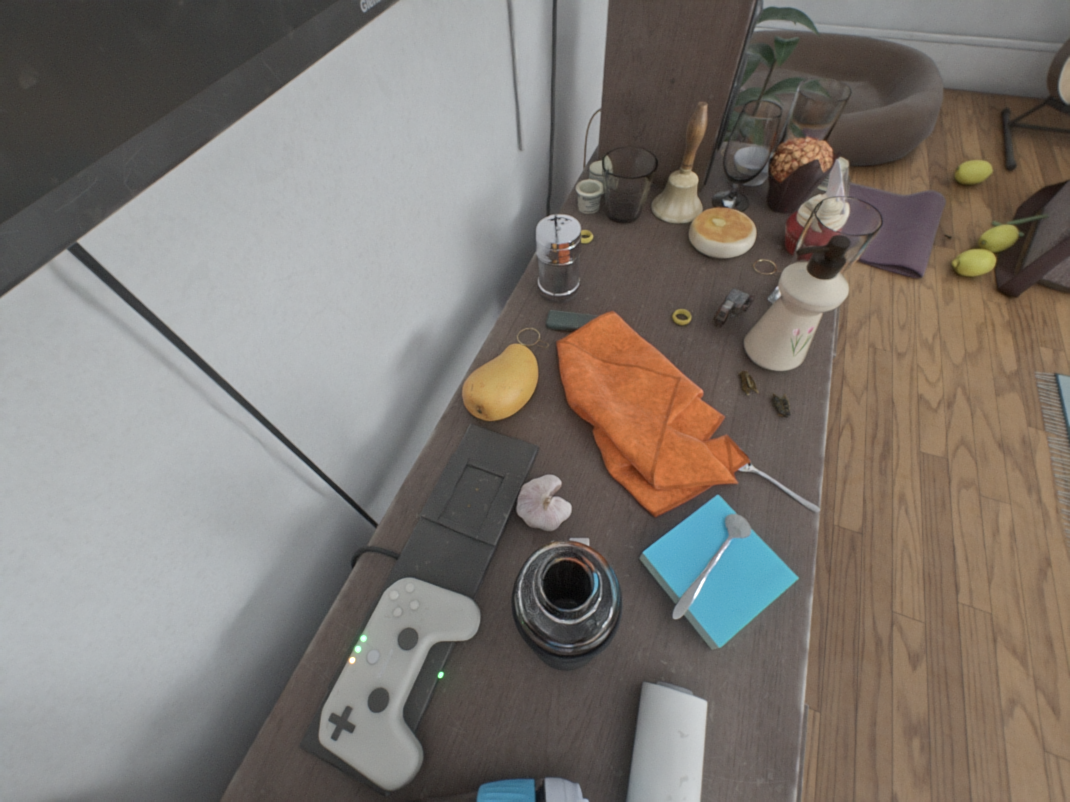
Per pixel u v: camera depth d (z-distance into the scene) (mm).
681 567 435
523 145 722
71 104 157
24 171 152
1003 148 1643
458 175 586
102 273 226
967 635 858
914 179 1579
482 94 583
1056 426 1065
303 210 379
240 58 204
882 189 1561
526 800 317
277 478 442
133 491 316
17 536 261
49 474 267
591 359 590
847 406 1128
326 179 392
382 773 352
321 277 419
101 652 328
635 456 486
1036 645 843
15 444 248
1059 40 1675
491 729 397
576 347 595
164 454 329
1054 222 1278
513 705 405
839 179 611
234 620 444
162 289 295
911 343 1217
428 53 465
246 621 461
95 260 222
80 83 158
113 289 234
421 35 448
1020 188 1522
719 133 691
